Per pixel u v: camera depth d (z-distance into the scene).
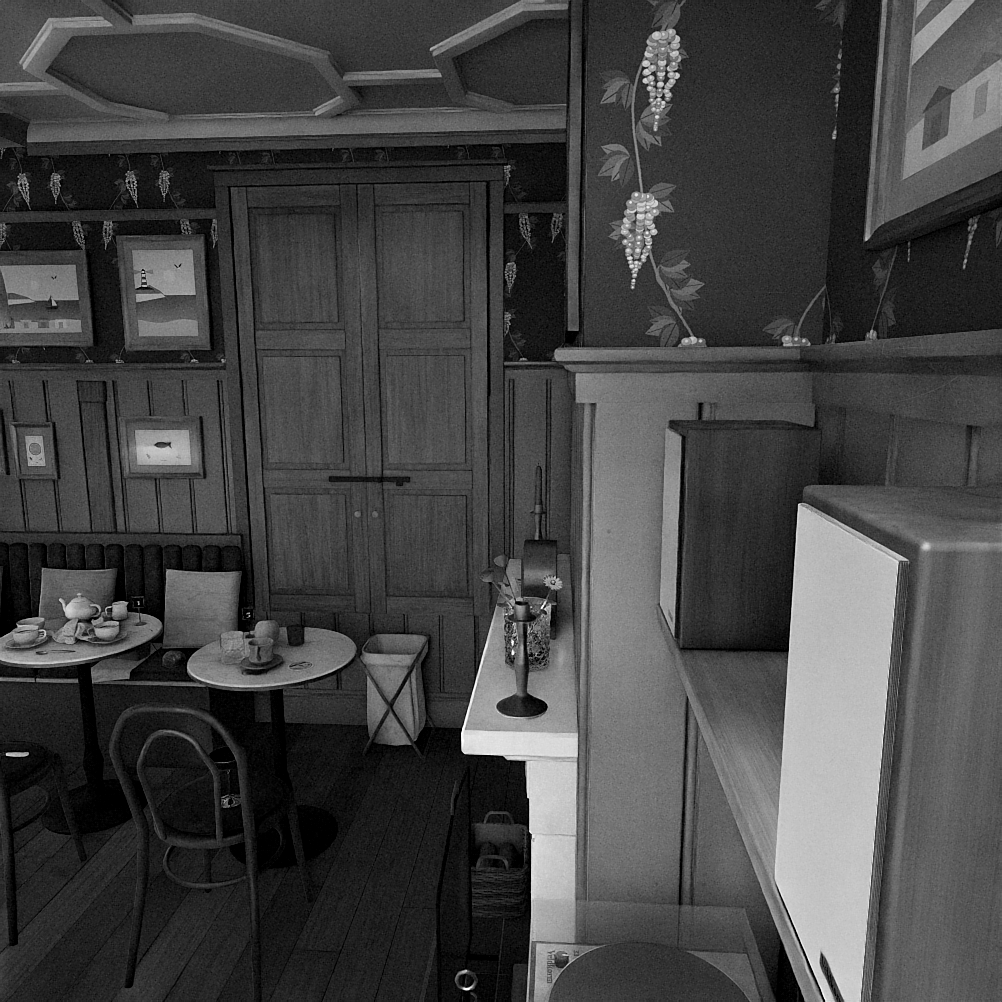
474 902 2.570
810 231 1.138
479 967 2.360
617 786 1.310
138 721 3.517
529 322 3.579
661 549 1.235
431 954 2.413
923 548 0.332
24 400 3.823
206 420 3.772
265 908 2.621
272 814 2.359
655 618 1.255
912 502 0.429
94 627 2.996
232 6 2.417
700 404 1.202
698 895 1.333
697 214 1.145
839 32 1.090
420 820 3.128
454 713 3.917
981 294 0.722
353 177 3.498
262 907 2.626
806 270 1.147
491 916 2.568
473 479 3.690
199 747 2.121
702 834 1.313
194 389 3.750
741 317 1.165
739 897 1.328
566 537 3.740
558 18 2.508
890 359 0.843
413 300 3.571
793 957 0.495
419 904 2.638
